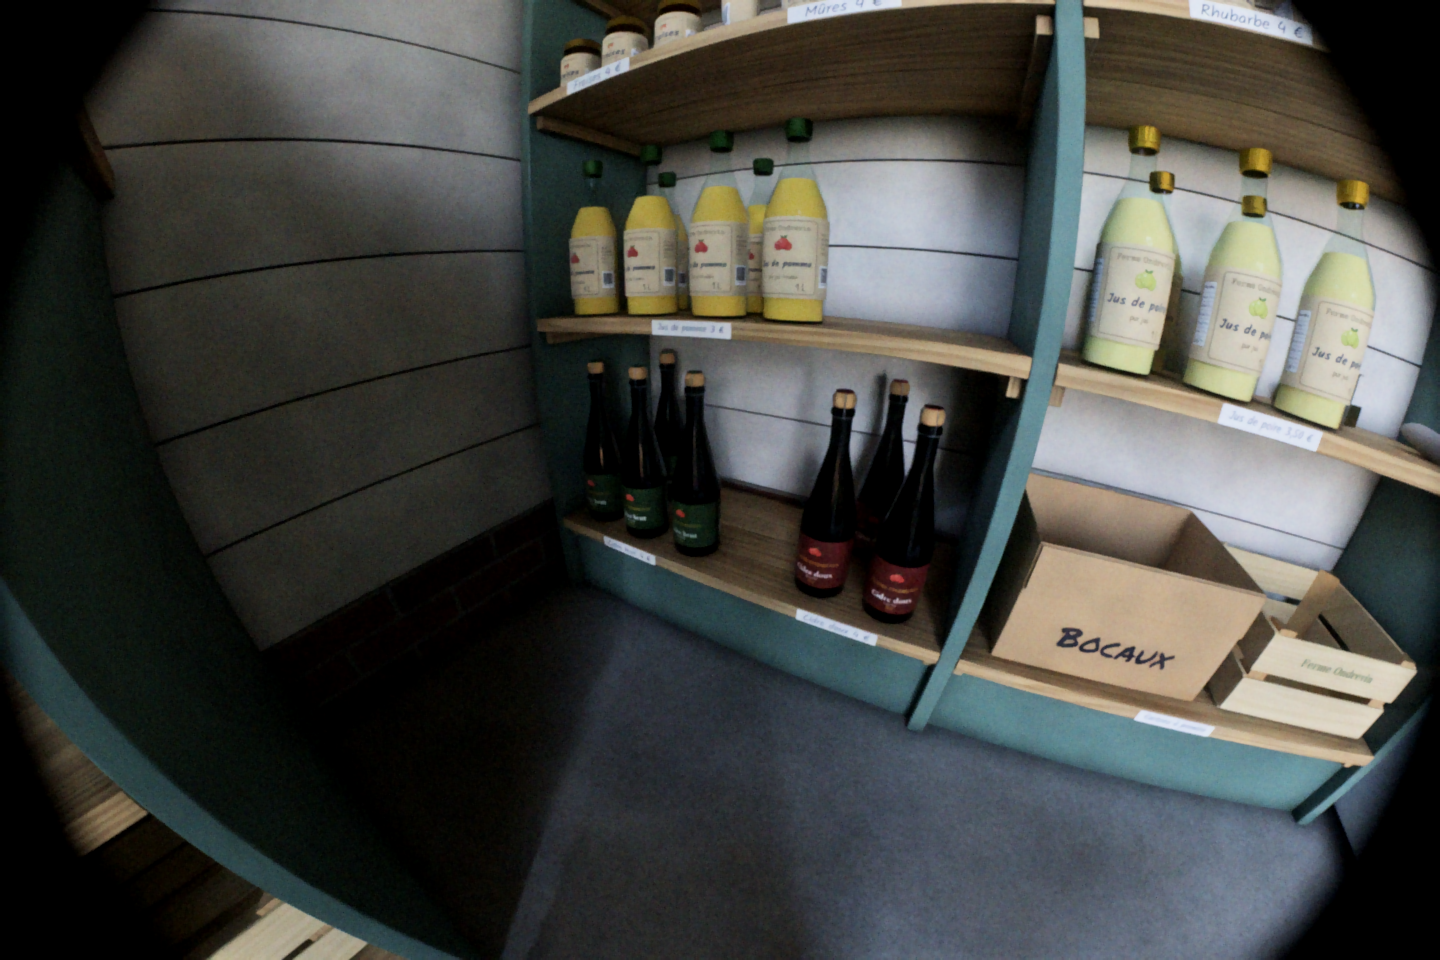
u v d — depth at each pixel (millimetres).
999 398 616
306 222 397
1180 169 379
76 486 106
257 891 237
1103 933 279
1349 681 233
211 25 184
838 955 333
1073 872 365
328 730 539
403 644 668
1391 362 249
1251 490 461
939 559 767
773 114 622
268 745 245
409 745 560
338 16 301
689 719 669
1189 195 387
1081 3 207
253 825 133
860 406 818
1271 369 394
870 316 744
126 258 221
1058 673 491
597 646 816
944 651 550
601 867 436
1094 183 464
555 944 337
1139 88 293
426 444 655
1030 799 482
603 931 359
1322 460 368
